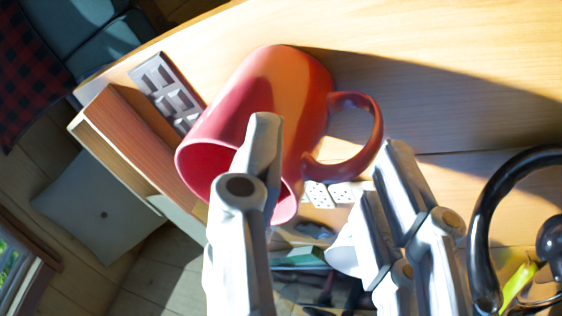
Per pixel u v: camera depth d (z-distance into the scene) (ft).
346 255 1.167
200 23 0.771
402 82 0.704
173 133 1.182
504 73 0.574
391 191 0.425
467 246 0.731
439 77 0.655
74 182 3.130
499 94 0.616
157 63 0.911
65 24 2.265
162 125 1.169
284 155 0.583
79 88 1.191
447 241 0.314
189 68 0.904
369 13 0.610
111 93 1.084
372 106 0.670
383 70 0.701
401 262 0.407
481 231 0.702
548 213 0.798
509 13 0.476
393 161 0.431
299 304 2.086
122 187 3.398
